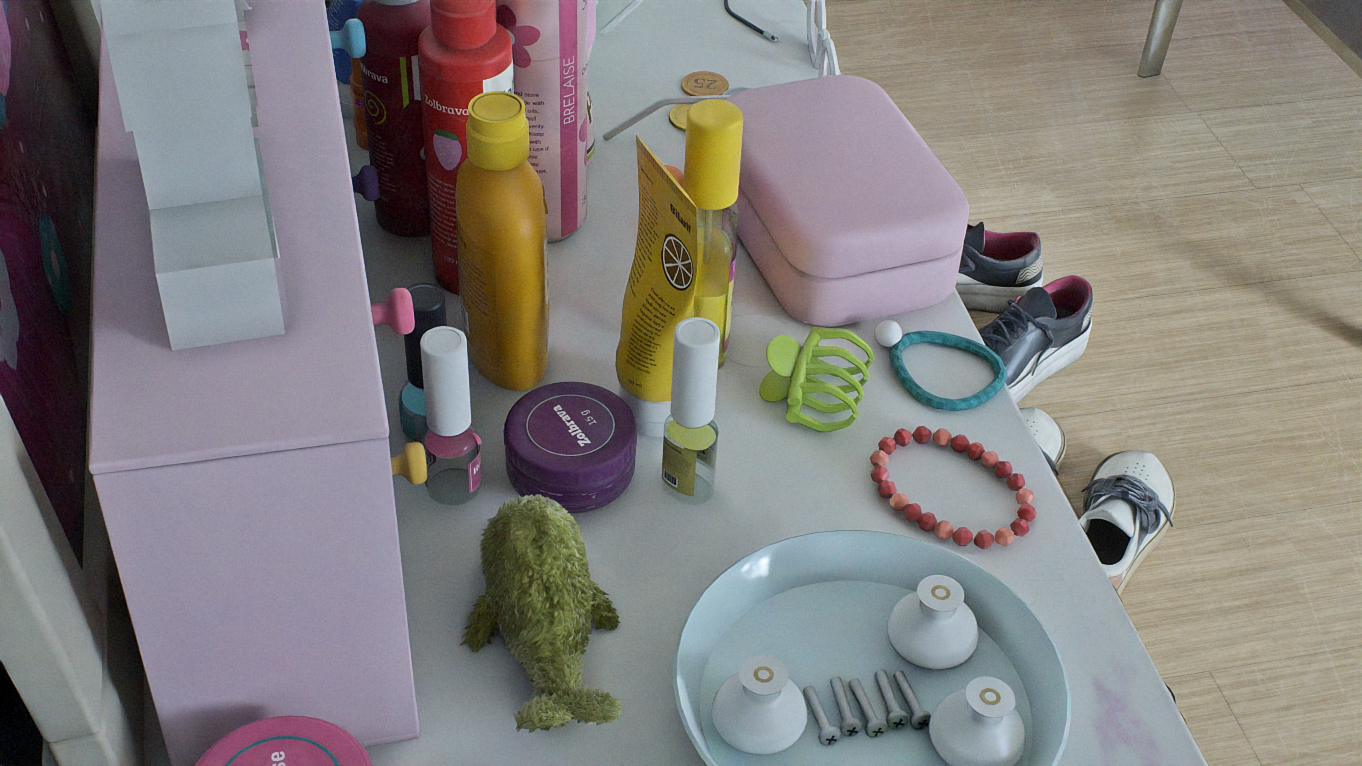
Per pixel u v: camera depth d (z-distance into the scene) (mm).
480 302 721
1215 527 1954
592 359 764
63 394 623
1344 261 2320
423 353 650
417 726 609
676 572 676
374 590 557
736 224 824
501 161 683
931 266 777
